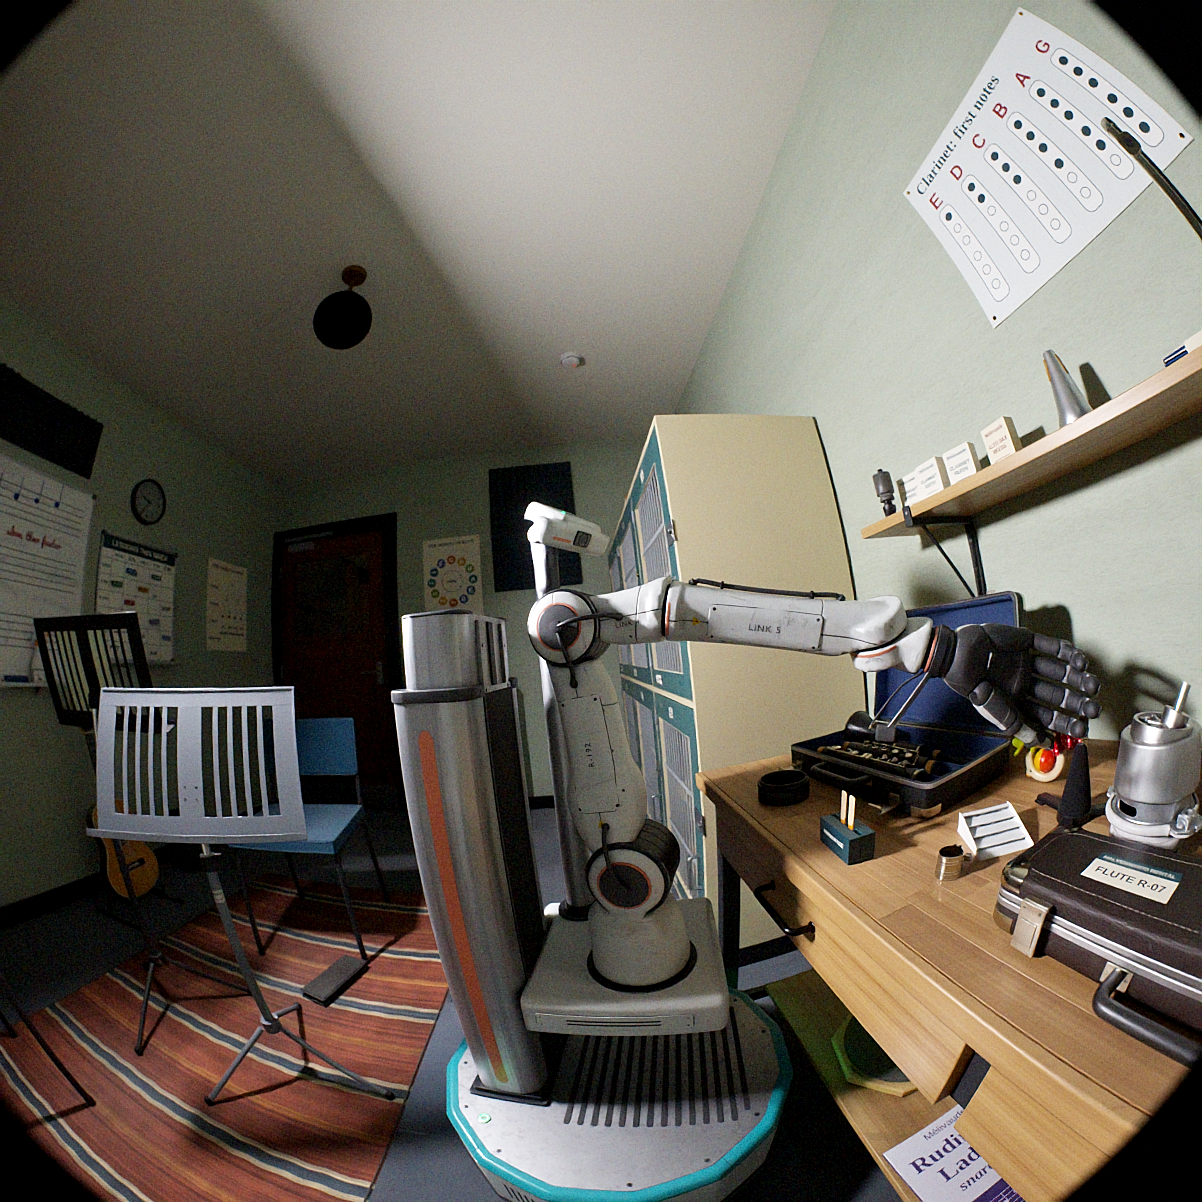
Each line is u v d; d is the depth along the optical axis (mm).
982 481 468
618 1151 268
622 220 1259
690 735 1124
